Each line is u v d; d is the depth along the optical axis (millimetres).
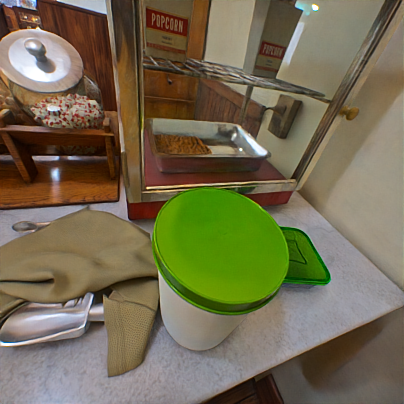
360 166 434
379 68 394
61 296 221
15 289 227
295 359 657
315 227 463
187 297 136
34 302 222
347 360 490
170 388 207
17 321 222
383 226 400
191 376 217
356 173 442
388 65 381
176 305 166
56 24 1542
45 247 292
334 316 300
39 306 233
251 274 148
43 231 303
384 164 393
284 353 250
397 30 366
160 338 239
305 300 312
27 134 341
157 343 235
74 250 301
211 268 146
